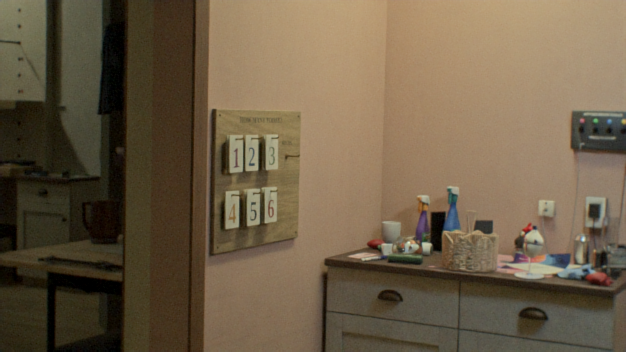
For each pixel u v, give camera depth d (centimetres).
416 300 351.4
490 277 334.5
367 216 403.2
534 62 378.9
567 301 324.2
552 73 375.6
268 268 334.7
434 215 390.6
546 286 324.9
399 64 407.3
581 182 372.0
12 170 768.6
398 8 406.3
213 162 300.3
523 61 381.0
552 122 376.5
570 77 372.2
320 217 366.5
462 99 394.2
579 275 328.4
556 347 326.8
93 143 780.7
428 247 377.3
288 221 342.0
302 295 357.3
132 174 302.4
